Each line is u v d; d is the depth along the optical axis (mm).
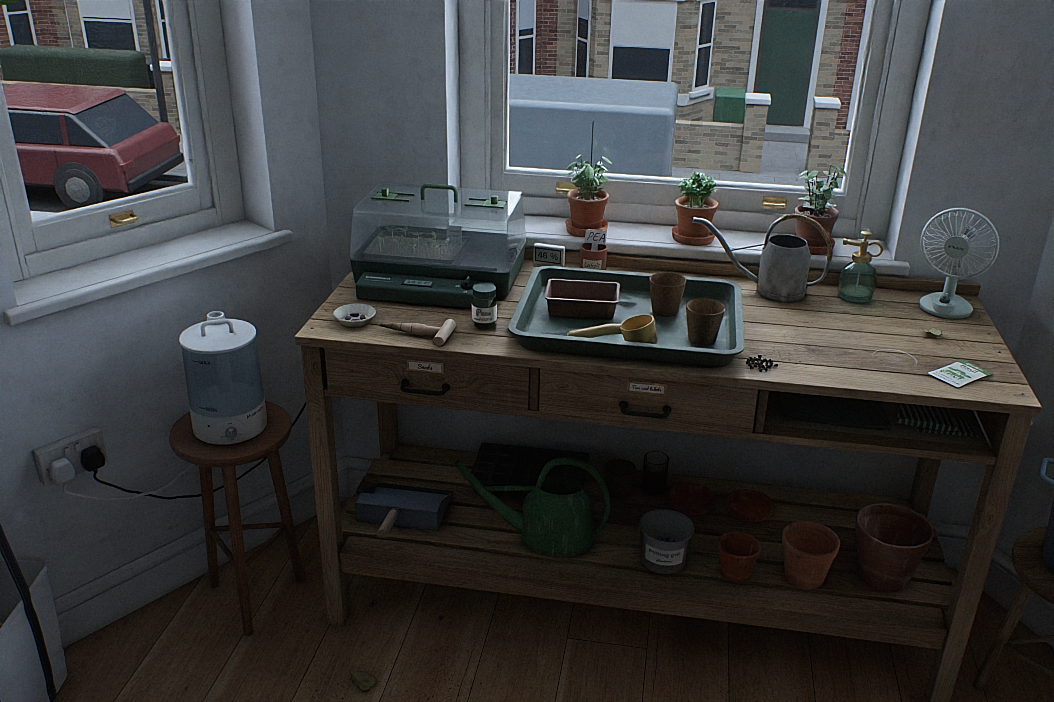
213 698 2278
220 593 2595
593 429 2752
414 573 2389
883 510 2360
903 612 2239
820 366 2024
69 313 2165
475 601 2585
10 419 2144
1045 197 2271
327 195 2571
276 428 2340
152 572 2533
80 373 2230
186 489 2550
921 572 2365
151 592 2552
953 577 2704
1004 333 2431
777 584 2319
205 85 2368
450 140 2481
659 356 2016
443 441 2855
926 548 2236
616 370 2012
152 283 2256
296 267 2581
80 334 2200
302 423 2772
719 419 2040
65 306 2120
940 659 2233
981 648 2465
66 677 2327
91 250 2290
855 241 2279
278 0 2294
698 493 2627
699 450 2725
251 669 2360
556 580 2316
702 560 2390
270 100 2363
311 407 2208
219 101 2408
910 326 2202
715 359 1996
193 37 2308
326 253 2639
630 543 2444
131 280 2214
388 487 2632
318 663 2381
